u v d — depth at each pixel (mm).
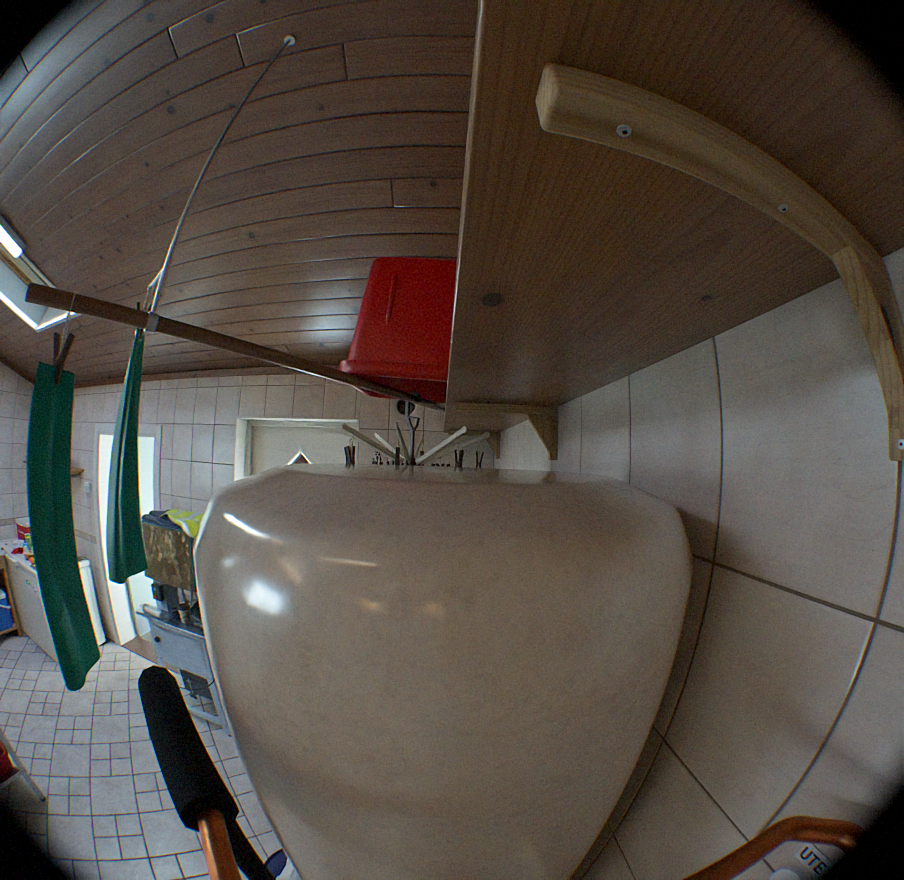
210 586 176
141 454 2430
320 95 570
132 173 602
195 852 453
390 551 155
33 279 962
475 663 131
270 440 2099
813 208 67
